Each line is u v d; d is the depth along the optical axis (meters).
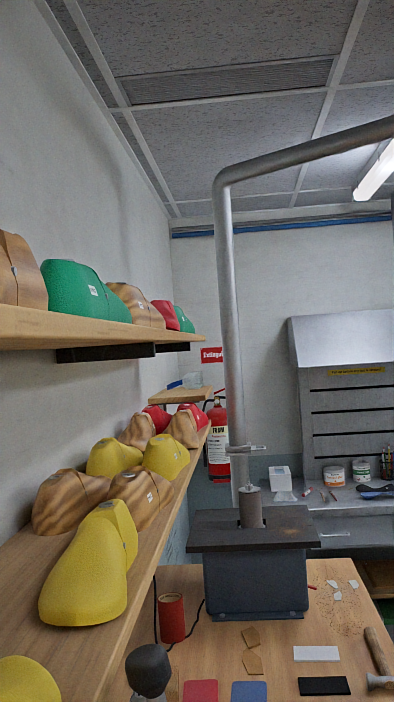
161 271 2.950
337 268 3.327
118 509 0.763
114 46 1.429
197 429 1.866
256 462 3.376
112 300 0.738
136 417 1.691
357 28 1.414
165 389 2.692
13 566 0.781
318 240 3.333
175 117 1.898
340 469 3.084
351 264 3.321
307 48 1.504
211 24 1.360
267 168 1.948
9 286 0.420
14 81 1.076
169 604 1.608
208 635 1.644
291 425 3.358
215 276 3.380
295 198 3.096
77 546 0.677
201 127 2.002
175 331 1.208
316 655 1.491
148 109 1.820
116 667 0.542
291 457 3.360
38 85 1.212
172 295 3.359
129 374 1.958
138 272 2.270
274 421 3.365
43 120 1.229
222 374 3.384
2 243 0.447
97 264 1.616
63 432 1.221
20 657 0.488
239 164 2.015
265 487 3.167
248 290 3.367
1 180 0.984
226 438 3.226
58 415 1.196
